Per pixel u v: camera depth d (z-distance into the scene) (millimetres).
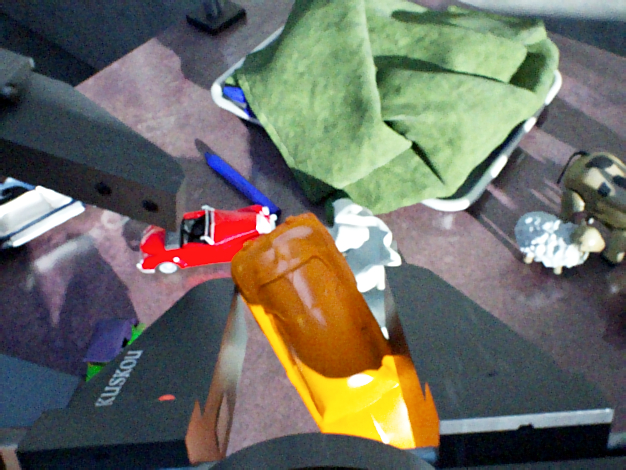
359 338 167
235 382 164
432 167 488
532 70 549
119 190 195
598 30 740
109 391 132
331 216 508
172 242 470
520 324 434
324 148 502
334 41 518
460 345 139
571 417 105
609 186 426
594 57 622
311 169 513
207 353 144
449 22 555
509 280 459
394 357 171
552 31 786
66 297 491
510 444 107
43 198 513
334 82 502
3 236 513
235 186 544
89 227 539
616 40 733
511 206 506
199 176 567
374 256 454
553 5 759
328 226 512
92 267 509
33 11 2247
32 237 538
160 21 1565
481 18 577
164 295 482
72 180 197
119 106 650
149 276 496
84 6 1860
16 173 203
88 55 2155
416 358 135
